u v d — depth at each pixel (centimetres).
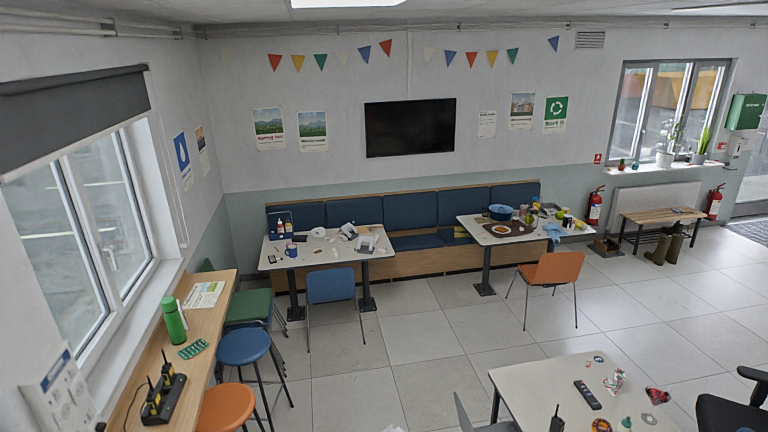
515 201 481.3
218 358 245.2
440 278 458.9
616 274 453.9
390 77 408.3
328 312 407.2
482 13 347.8
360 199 448.1
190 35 348.0
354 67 398.7
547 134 462.2
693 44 450.7
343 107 411.6
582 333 365.4
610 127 472.8
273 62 382.9
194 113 340.1
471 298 421.6
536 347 351.2
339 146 426.2
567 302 409.3
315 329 383.4
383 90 412.0
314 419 290.4
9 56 127.6
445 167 456.1
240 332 265.8
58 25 156.0
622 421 177.3
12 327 118.8
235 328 309.4
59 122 147.1
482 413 290.6
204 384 187.2
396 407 298.1
